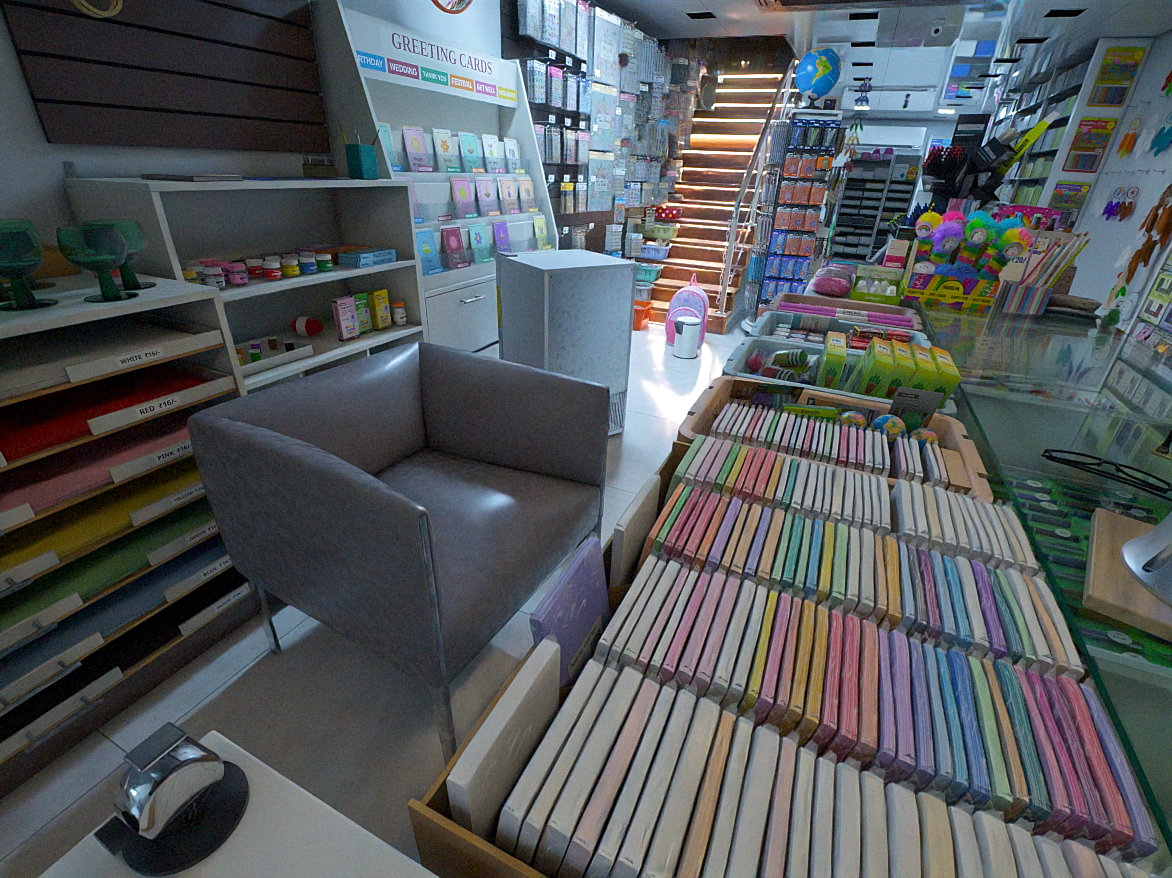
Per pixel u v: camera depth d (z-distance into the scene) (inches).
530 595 51.00
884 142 357.26
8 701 39.45
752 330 54.40
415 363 61.32
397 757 47.62
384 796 44.58
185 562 54.81
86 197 52.46
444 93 92.07
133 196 49.18
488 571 44.49
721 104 228.42
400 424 56.46
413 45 83.31
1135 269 116.25
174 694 52.02
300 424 48.56
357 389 53.83
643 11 146.17
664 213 201.07
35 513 39.71
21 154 50.06
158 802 11.42
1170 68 126.62
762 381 40.99
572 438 54.81
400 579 36.35
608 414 54.89
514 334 96.61
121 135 56.28
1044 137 181.25
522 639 60.31
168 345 45.19
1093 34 140.00
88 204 52.80
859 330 54.18
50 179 52.43
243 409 46.28
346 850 12.35
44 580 45.29
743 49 279.36
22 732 41.46
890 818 12.30
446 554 44.53
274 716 50.54
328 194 81.24
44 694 45.46
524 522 49.67
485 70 99.71
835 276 76.96
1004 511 24.42
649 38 153.27
